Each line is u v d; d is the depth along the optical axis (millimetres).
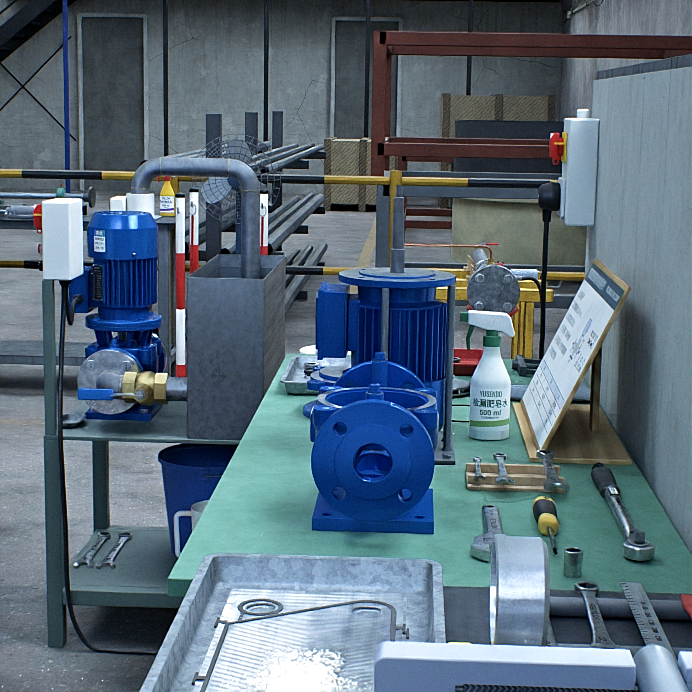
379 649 698
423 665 684
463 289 4769
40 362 6536
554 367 2578
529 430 2534
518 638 735
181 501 3698
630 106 2607
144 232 3553
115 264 3557
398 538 1916
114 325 3556
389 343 2314
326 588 1639
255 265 3831
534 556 738
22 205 6554
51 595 3501
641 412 2396
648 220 2373
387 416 1843
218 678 1370
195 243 5991
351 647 1453
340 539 1907
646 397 2349
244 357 3379
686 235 2036
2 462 5307
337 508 1868
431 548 1875
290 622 1522
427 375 2335
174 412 3712
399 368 2125
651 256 2334
